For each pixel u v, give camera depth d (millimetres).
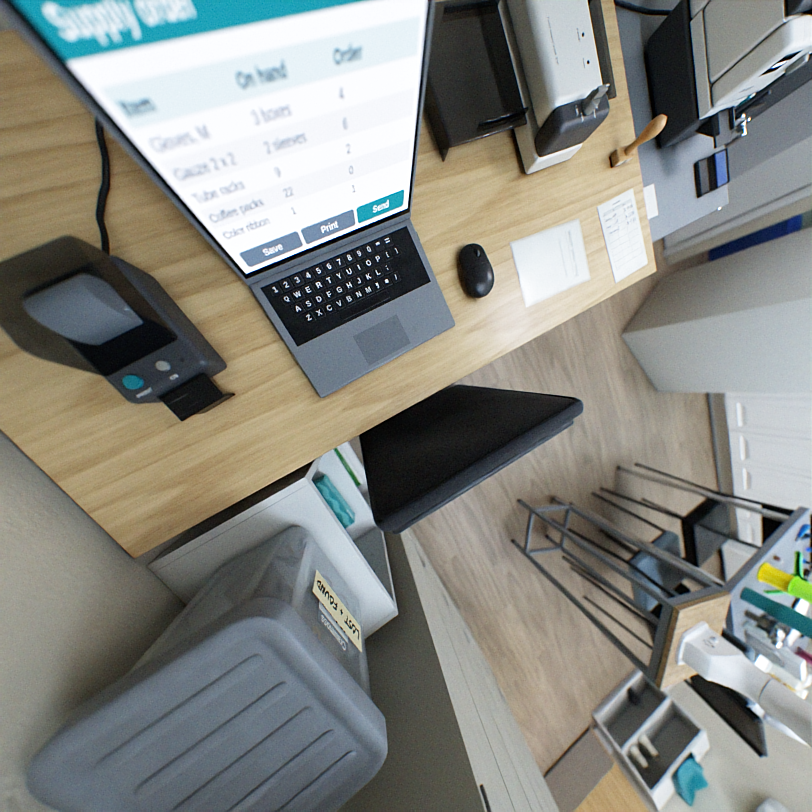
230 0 138
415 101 231
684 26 441
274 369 348
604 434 1638
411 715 367
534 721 1840
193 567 369
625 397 1650
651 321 1429
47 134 255
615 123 464
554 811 833
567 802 1823
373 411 399
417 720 358
